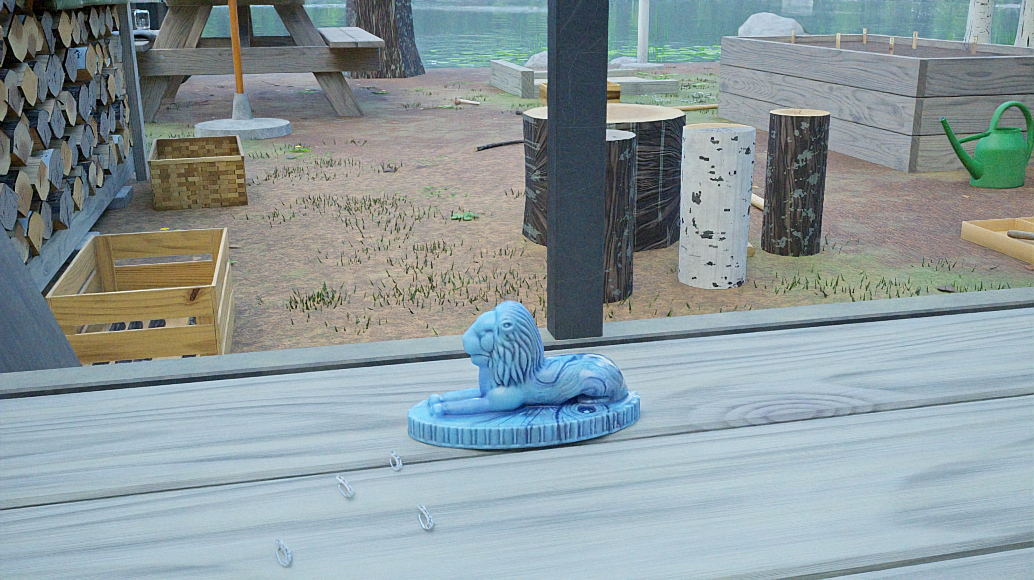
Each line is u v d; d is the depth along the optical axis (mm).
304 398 629
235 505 500
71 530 478
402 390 641
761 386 644
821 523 480
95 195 2992
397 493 511
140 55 5288
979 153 3574
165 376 656
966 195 3459
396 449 559
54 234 2448
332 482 522
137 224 3101
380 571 443
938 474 527
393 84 7455
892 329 749
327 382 654
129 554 457
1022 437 570
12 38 2132
